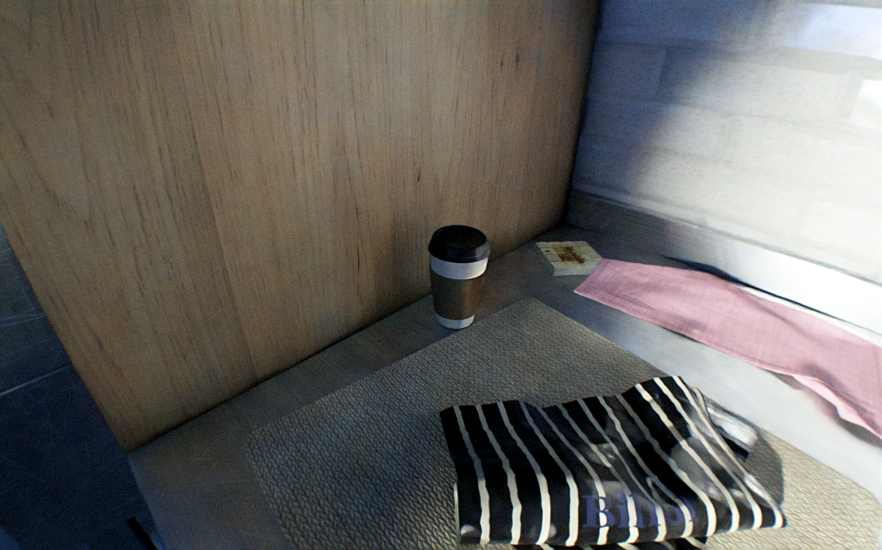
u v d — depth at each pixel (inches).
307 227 14.70
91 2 8.19
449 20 15.61
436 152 17.92
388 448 12.90
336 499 11.37
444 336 18.06
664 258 24.79
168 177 10.84
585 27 22.57
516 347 17.25
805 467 11.95
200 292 12.73
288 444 12.94
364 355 16.92
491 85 18.79
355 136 14.68
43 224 9.14
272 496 11.38
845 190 17.92
